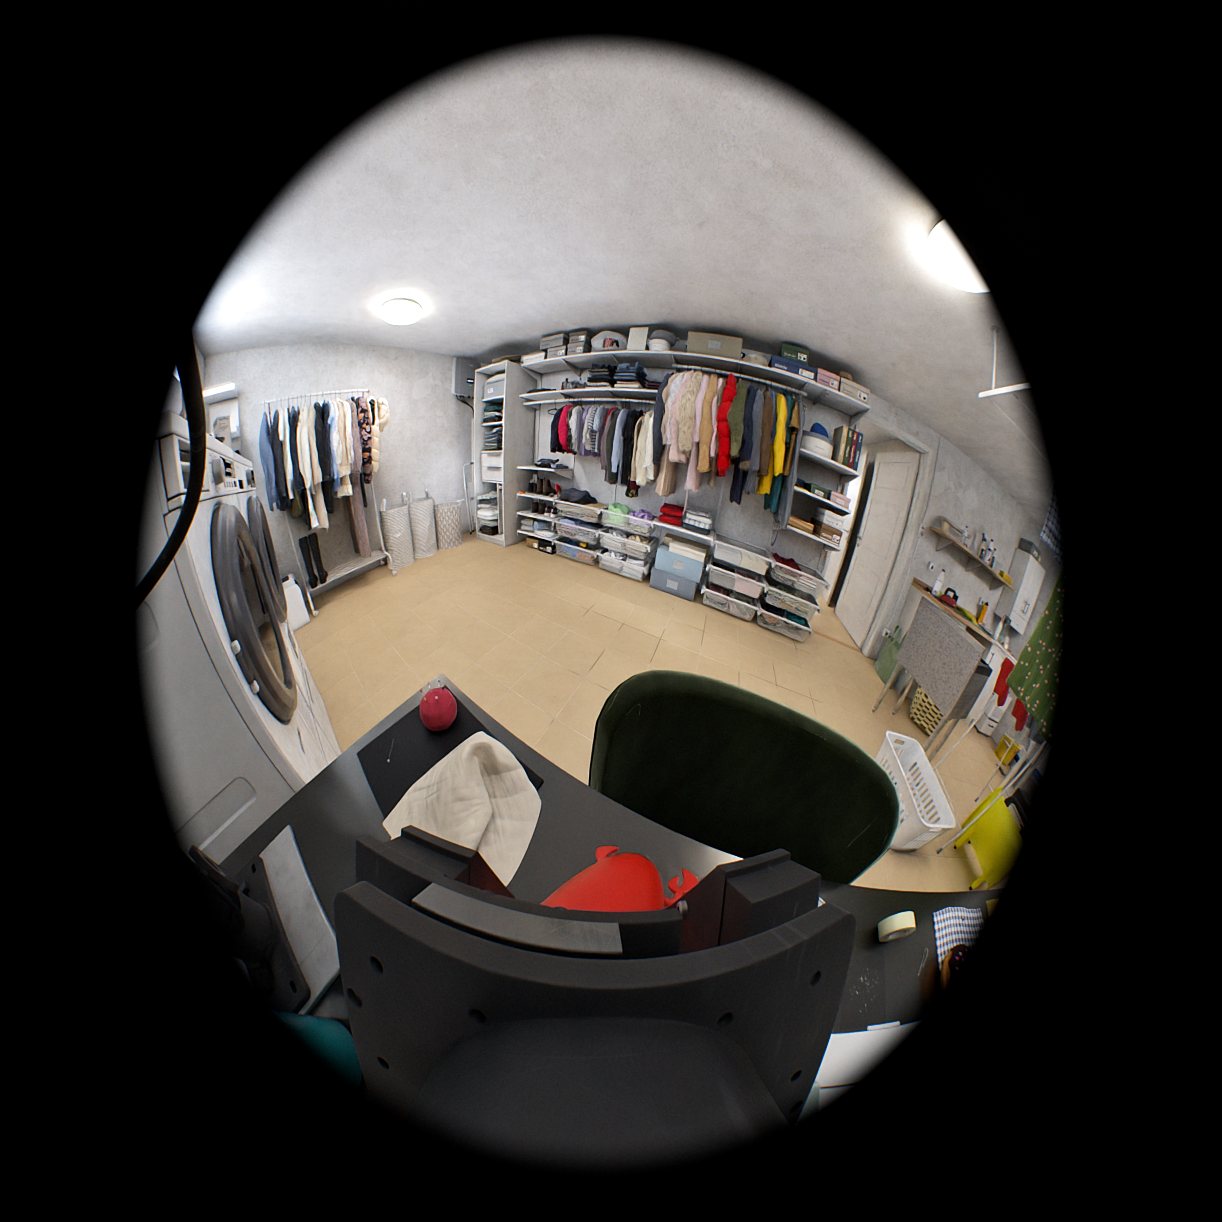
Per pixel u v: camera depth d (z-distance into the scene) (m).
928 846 0.453
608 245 0.927
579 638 1.888
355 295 0.803
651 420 2.000
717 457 1.841
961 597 1.130
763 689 1.589
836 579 2.898
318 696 0.876
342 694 1.077
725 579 2.325
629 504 2.914
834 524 1.636
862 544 2.312
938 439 0.952
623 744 0.353
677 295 1.315
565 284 1.342
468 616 1.938
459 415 2.980
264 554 0.415
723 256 0.814
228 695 0.131
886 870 0.499
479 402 2.784
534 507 3.203
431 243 0.699
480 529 3.437
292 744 0.286
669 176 0.435
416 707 0.380
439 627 1.770
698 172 0.381
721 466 1.764
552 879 0.229
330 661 1.234
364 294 0.845
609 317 1.813
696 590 2.813
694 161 0.338
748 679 1.670
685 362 1.921
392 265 0.730
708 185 0.427
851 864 0.192
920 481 1.233
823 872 0.230
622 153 0.361
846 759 0.237
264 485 1.034
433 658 1.501
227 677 0.131
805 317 0.979
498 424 2.929
